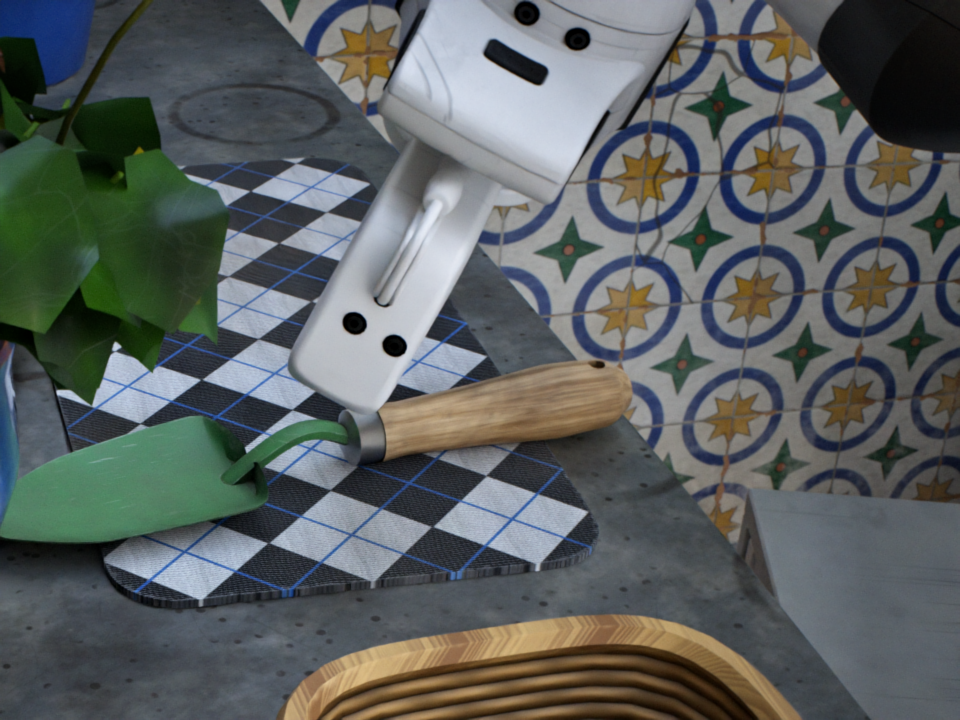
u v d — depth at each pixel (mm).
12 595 768
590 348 1909
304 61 1236
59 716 709
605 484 831
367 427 814
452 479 826
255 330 931
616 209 1819
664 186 1815
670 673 637
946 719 885
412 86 598
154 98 1183
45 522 793
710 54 1740
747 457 2037
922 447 2087
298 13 1632
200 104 1174
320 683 611
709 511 2070
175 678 726
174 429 834
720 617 755
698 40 1728
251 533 794
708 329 1927
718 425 2003
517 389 831
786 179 1840
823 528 1013
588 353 1912
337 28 1649
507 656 631
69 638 746
